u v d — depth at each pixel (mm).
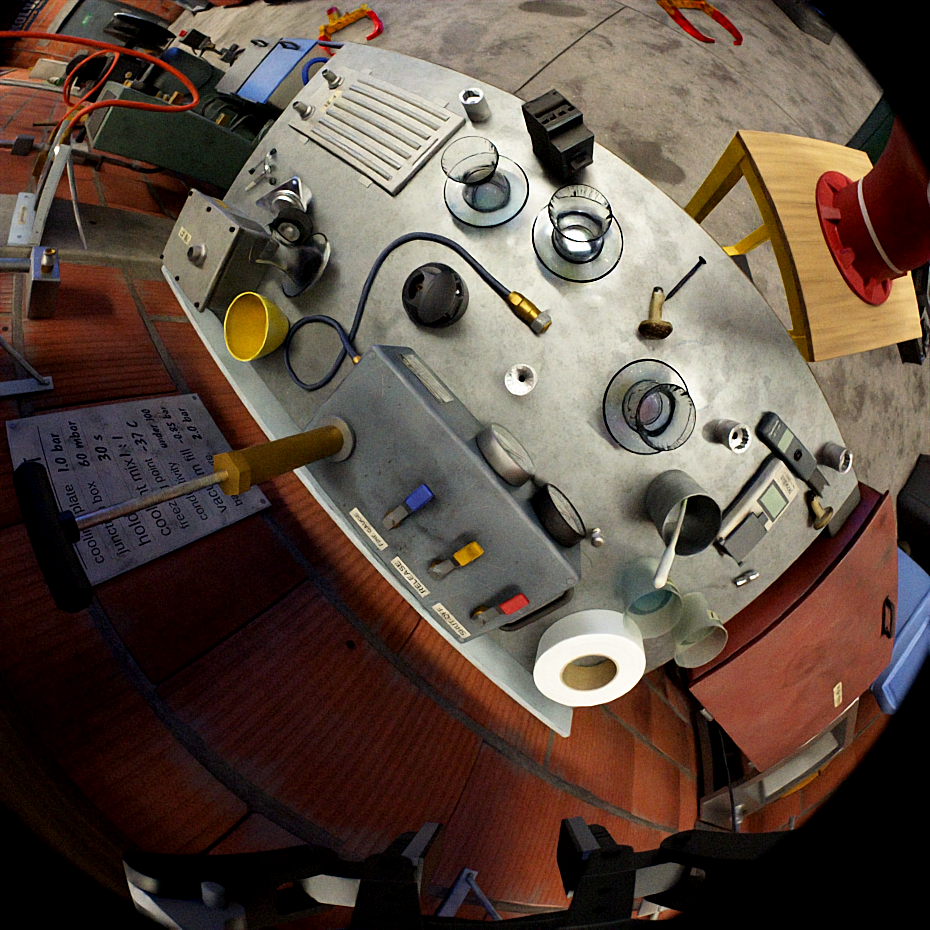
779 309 782
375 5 1167
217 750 173
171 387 449
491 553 331
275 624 318
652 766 391
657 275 318
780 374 263
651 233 312
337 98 427
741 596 297
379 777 230
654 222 308
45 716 83
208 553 326
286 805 159
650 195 302
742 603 296
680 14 507
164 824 78
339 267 476
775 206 233
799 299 250
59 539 114
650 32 683
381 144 411
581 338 366
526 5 881
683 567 337
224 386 541
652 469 348
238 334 509
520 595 302
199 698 203
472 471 329
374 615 412
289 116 481
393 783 230
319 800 179
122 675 169
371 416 364
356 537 451
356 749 248
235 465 241
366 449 372
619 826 225
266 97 644
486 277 387
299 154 481
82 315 385
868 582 151
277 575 367
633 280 331
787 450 253
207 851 77
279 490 469
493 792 260
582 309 361
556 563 306
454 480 337
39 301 292
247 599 318
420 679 373
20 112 443
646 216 310
